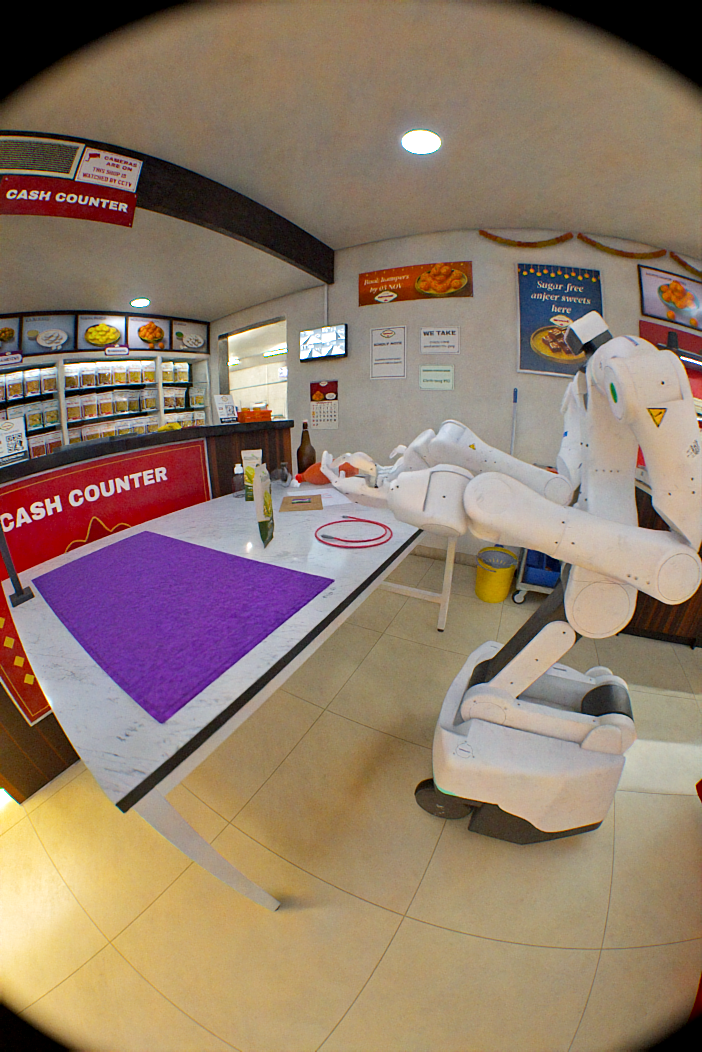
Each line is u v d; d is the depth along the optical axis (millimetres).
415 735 1136
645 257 1053
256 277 1917
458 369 2040
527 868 598
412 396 2263
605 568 381
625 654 1427
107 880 466
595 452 501
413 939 452
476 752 681
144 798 229
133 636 416
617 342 308
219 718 314
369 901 568
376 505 563
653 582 340
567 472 702
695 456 266
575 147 507
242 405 8108
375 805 869
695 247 744
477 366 1973
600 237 1166
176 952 334
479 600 2051
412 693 1345
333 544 756
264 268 1780
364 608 1989
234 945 403
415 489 489
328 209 1416
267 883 601
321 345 2339
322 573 631
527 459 2052
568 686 801
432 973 348
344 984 330
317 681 1417
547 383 1800
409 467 908
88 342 1796
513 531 420
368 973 362
